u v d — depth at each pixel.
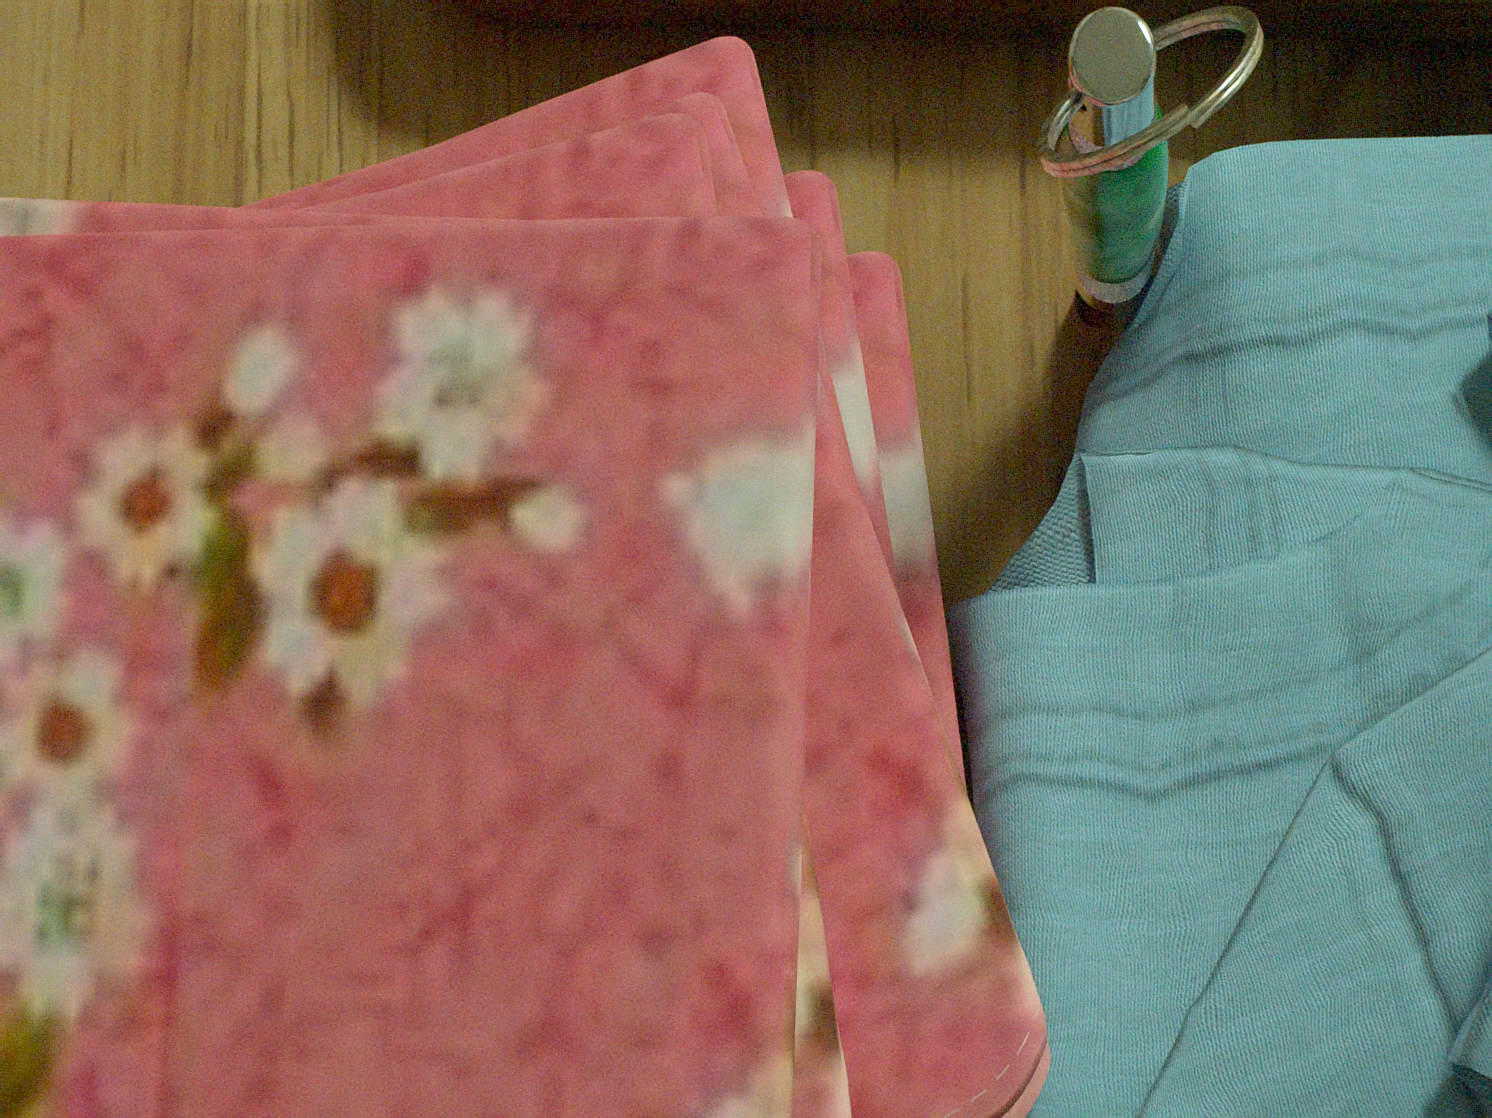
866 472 0.543
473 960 0.487
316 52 0.599
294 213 0.519
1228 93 0.485
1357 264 0.562
